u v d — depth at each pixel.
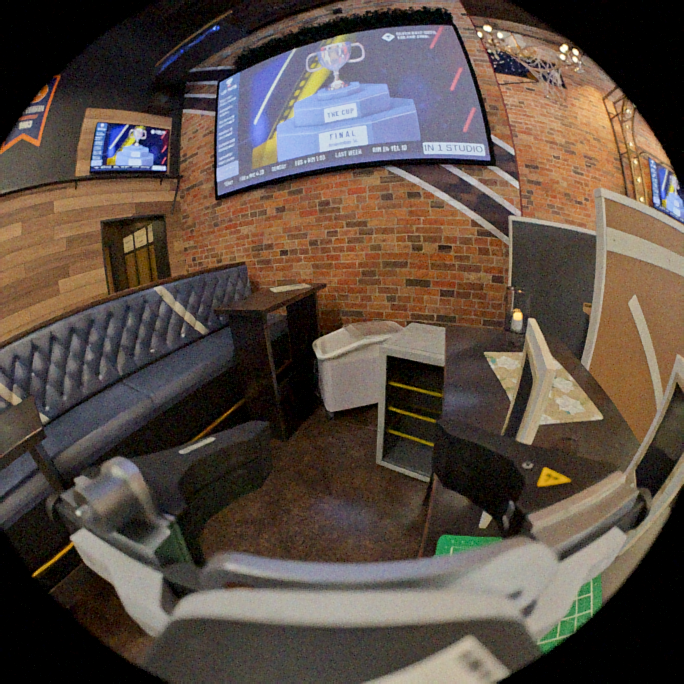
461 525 0.250
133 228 3.381
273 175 2.259
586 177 1.868
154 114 1.967
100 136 1.394
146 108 1.751
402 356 1.301
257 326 1.642
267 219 2.526
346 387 2.050
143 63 1.377
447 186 1.808
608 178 1.654
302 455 1.794
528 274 1.609
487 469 0.076
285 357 2.644
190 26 1.426
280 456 1.787
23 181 0.824
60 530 0.533
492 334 0.848
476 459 0.083
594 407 0.371
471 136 1.499
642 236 0.352
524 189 2.415
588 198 1.980
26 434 0.357
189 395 1.557
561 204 2.236
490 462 0.075
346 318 2.576
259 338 1.669
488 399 0.499
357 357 1.988
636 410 0.499
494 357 0.670
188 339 1.909
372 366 2.042
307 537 1.155
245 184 2.399
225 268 2.370
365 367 2.031
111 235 3.376
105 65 0.909
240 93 1.994
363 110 1.728
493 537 0.216
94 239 1.890
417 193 1.929
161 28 1.137
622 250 0.417
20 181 0.787
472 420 0.446
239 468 0.095
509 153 1.467
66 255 1.605
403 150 1.769
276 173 2.240
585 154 1.717
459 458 0.091
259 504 1.372
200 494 0.073
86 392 1.104
